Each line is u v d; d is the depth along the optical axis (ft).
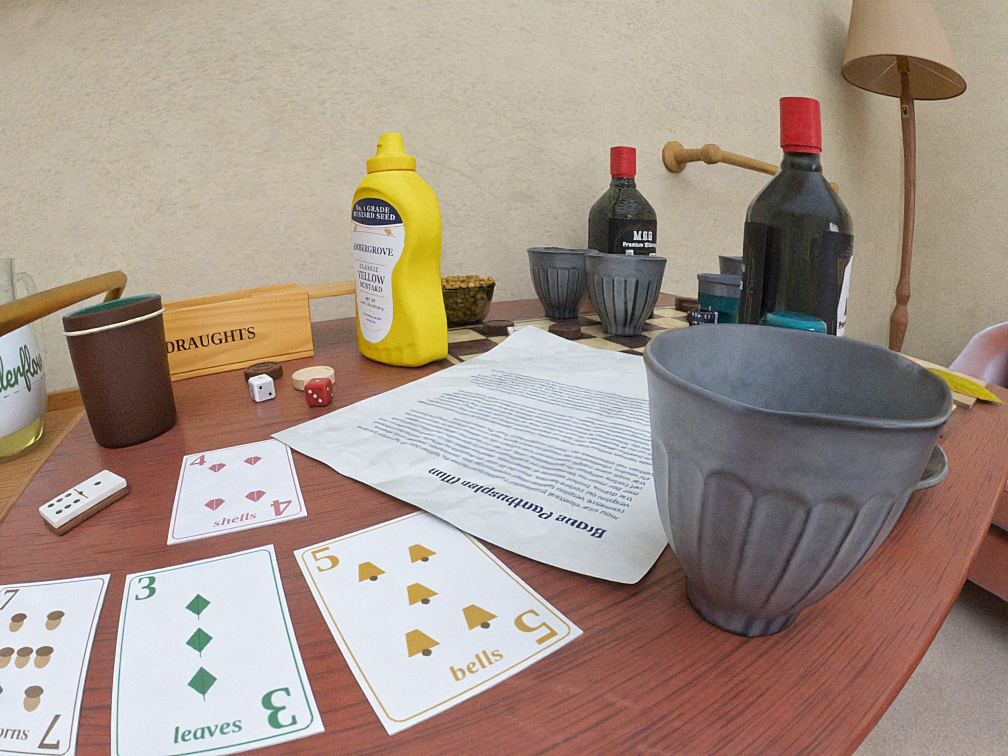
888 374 0.383
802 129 0.921
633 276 1.459
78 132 1.215
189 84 1.391
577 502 0.649
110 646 0.340
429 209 1.146
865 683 0.307
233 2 1.337
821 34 2.898
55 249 1.314
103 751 0.224
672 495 0.373
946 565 0.423
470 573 0.512
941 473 0.510
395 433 0.865
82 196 1.316
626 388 1.087
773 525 0.298
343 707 0.336
